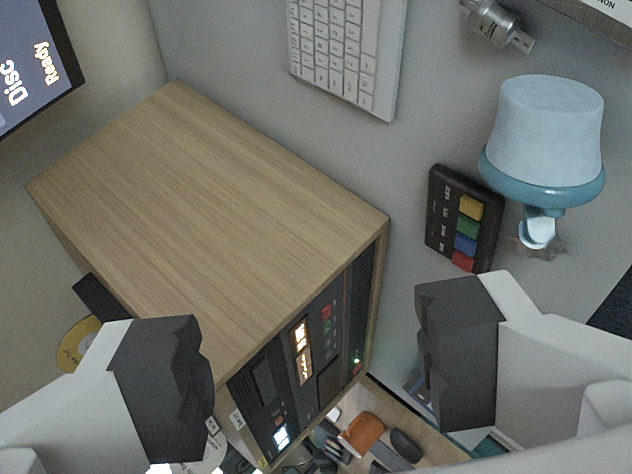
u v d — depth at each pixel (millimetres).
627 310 1492
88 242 679
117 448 69
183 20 733
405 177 617
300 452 2501
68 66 576
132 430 72
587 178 358
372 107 556
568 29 357
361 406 1334
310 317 696
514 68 416
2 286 865
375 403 1238
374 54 499
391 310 862
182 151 769
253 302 625
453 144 526
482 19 376
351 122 621
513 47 403
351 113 610
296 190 720
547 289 560
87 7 710
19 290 903
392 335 922
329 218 692
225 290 634
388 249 747
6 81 521
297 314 656
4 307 892
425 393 917
